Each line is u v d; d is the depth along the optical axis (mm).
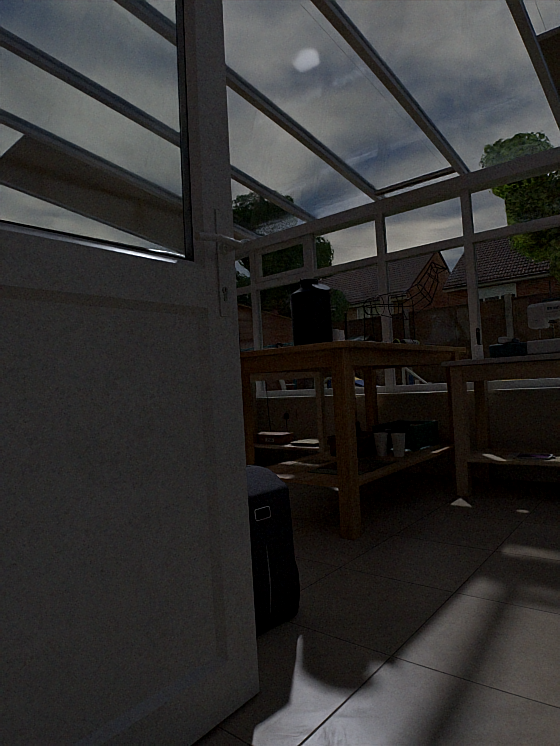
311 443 3657
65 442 791
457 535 2144
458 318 8419
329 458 2971
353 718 1002
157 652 905
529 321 2749
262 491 1426
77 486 802
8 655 695
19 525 723
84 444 817
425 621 1400
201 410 1033
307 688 1118
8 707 687
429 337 8766
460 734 929
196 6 1060
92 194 4039
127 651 854
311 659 1241
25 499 733
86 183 3840
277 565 1402
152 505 920
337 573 1807
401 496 2924
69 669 767
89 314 838
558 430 2994
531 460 2640
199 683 959
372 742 927
